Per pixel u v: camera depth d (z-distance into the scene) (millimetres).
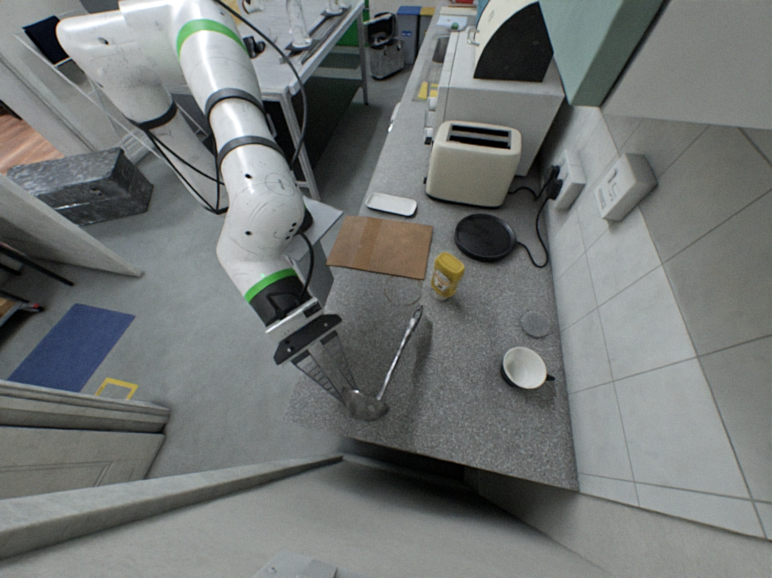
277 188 377
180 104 2576
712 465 295
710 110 145
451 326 668
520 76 754
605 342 495
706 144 364
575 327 596
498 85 755
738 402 281
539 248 791
